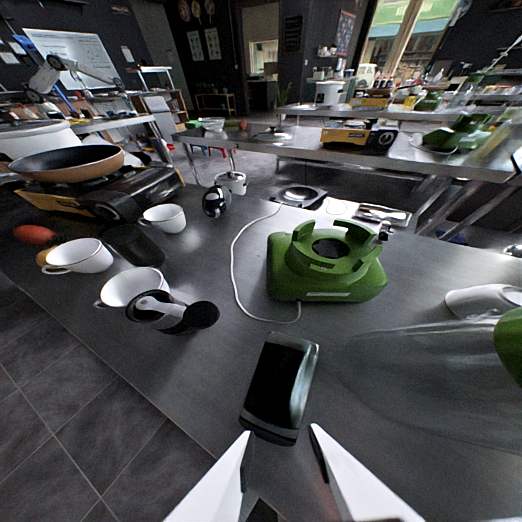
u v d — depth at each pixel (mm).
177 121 4357
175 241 453
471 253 392
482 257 382
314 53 4663
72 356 956
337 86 1784
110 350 276
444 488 176
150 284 341
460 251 397
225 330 292
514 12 4632
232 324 298
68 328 303
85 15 3910
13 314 1142
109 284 290
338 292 269
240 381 243
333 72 5658
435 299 318
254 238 451
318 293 271
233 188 1599
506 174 686
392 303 315
